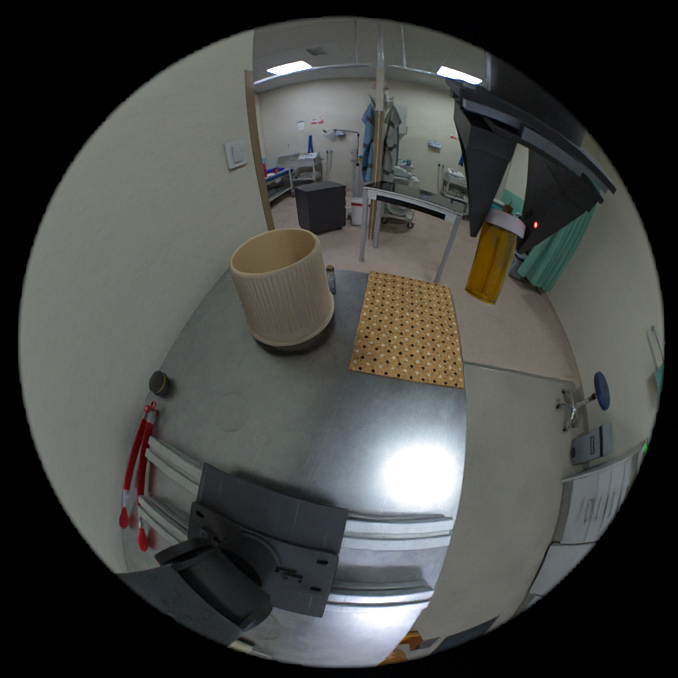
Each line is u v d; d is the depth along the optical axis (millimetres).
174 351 331
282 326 285
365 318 366
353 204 2152
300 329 302
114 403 192
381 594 96
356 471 229
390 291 408
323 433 259
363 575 135
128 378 234
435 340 338
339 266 1849
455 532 640
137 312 246
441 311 378
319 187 1803
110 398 183
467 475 838
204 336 352
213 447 236
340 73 1036
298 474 225
